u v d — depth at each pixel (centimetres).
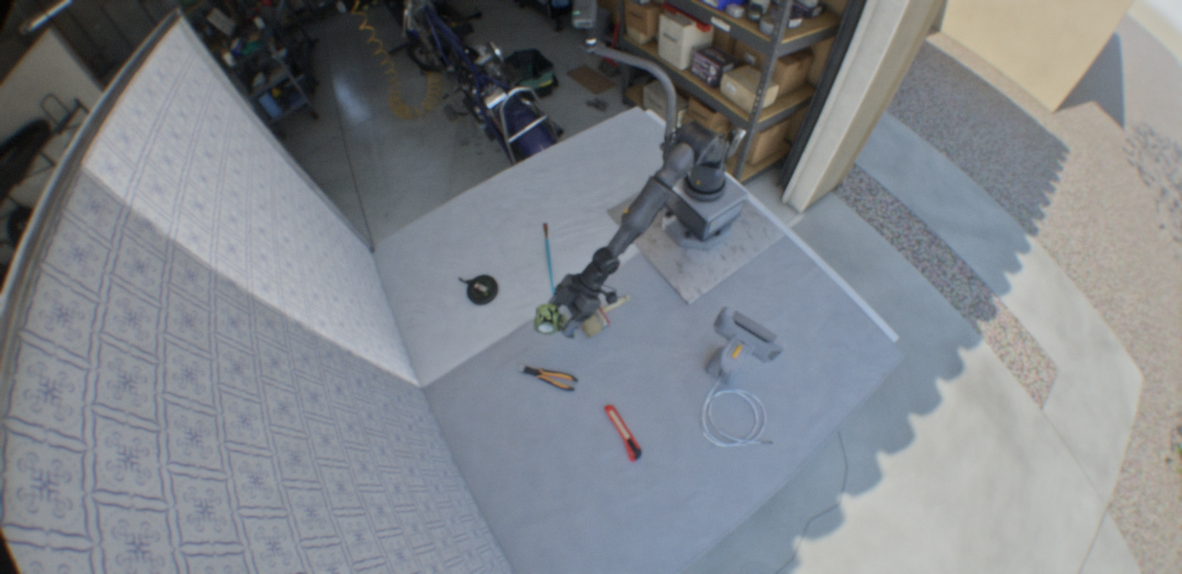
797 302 110.4
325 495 41.6
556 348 106.7
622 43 235.9
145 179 31.6
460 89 209.8
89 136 21.1
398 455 67.8
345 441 53.8
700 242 115.6
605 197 133.0
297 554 30.6
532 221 129.2
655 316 110.3
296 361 52.7
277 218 68.6
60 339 14.5
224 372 35.5
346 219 111.3
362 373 73.5
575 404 98.8
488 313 112.8
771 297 111.6
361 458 55.3
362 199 246.3
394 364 93.4
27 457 8.2
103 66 270.6
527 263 120.9
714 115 215.1
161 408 23.7
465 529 73.2
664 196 71.5
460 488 85.1
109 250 23.1
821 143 180.6
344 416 57.9
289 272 64.2
